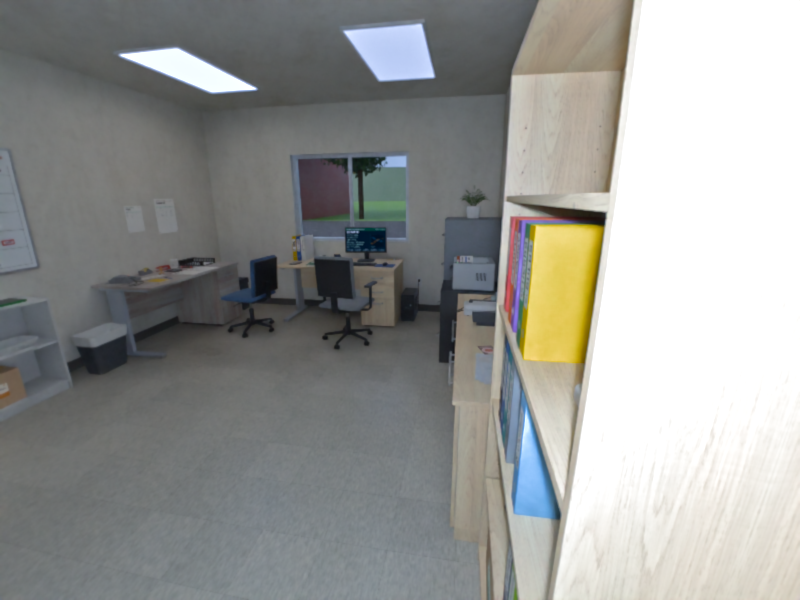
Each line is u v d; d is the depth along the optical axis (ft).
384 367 11.025
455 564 5.037
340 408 8.881
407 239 15.932
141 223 13.031
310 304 17.344
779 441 1.093
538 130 3.519
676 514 1.220
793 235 0.941
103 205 11.579
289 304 17.540
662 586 1.308
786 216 0.933
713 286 1.010
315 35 8.537
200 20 7.678
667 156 0.946
